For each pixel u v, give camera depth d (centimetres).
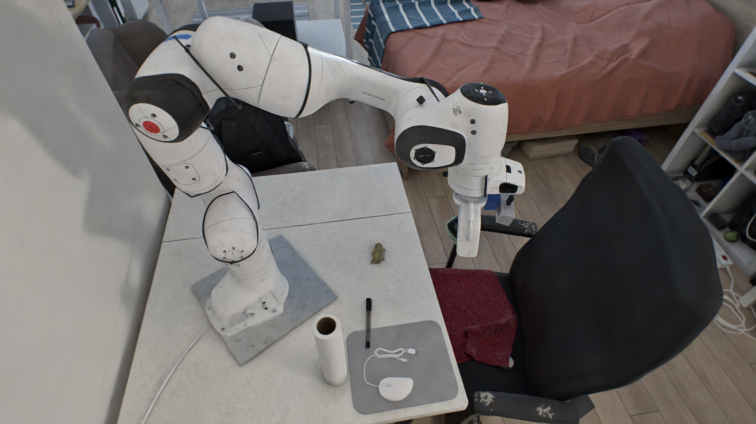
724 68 231.3
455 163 64.3
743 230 212.8
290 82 56.6
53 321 80.8
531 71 224.9
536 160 267.5
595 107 233.3
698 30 228.4
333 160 268.3
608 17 256.9
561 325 106.7
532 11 279.7
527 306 125.1
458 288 143.4
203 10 344.7
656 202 87.0
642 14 241.7
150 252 126.5
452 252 147.2
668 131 284.5
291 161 185.2
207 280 116.6
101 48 146.9
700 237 75.8
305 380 98.3
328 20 363.6
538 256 124.7
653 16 238.5
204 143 73.0
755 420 159.9
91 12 333.5
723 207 223.9
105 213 104.0
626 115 240.2
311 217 134.1
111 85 136.0
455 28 263.9
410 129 62.3
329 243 126.7
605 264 97.7
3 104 74.7
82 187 95.6
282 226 131.5
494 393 98.8
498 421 160.0
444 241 221.6
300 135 286.9
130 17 402.7
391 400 94.5
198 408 94.0
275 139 170.4
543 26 263.7
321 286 115.1
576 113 233.8
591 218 107.4
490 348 128.8
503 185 68.5
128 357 106.7
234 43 54.6
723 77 206.1
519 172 70.1
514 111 226.2
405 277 118.1
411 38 253.8
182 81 55.4
